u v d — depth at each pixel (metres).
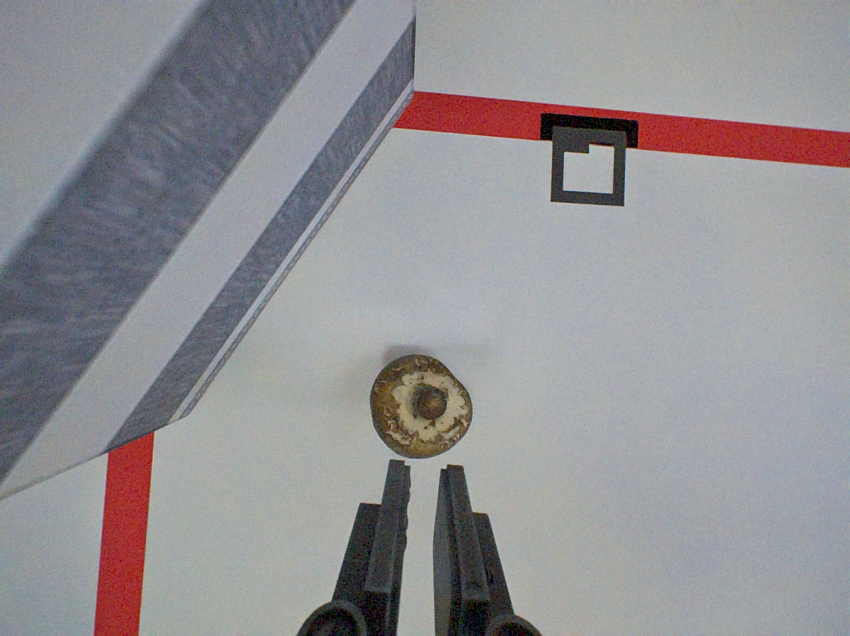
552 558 0.190
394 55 0.143
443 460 0.187
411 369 0.157
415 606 0.184
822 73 0.205
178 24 0.064
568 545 0.190
